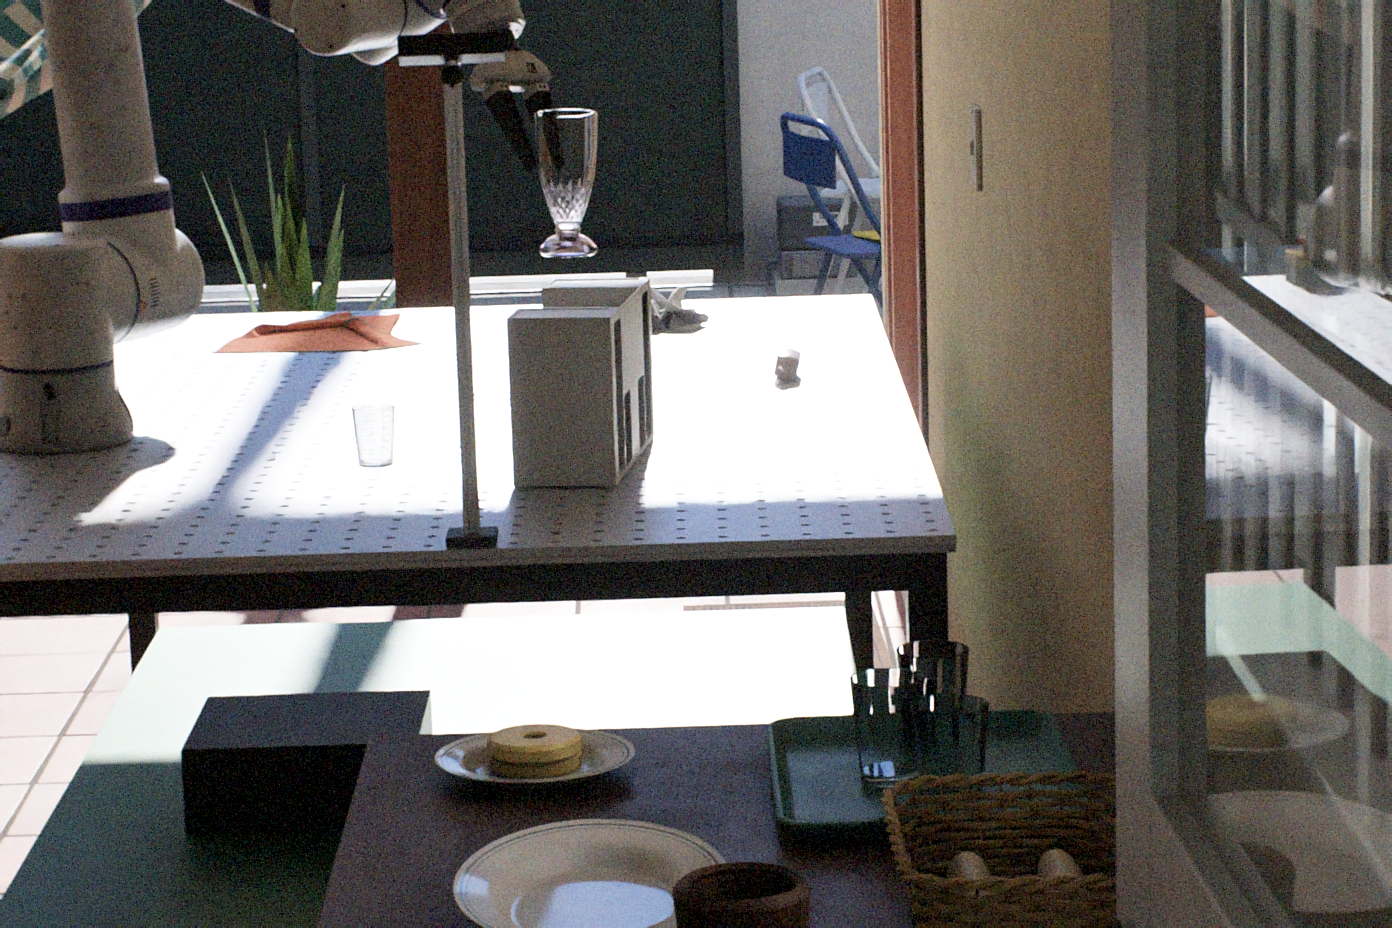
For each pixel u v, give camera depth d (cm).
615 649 594.2
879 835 313.9
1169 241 178.0
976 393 536.0
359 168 1146.6
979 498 536.7
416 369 548.9
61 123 503.7
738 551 423.2
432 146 740.5
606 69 1141.4
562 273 1151.9
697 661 584.7
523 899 299.8
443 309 608.0
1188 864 173.6
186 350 573.5
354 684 576.8
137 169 503.5
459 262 419.7
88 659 695.1
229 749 496.6
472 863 302.2
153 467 478.3
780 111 1152.6
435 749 347.9
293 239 774.6
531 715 554.9
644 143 1146.2
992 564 518.5
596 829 311.3
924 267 631.1
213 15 1136.6
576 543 424.2
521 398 454.8
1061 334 418.7
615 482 455.4
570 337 452.4
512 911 296.7
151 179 505.1
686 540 424.0
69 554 426.7
